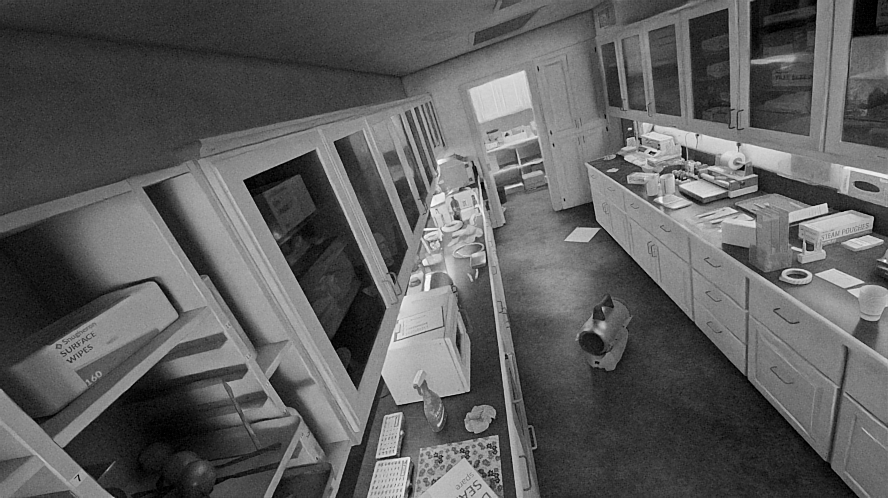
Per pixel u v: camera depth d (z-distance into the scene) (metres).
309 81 1.975
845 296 1.434
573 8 3.701
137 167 0.869
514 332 3.224
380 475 1.373
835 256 1.646
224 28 1.065
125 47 0.920
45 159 0.686
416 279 2.269
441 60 4.497
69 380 0.435
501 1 2.014
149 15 0.827
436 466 1.334
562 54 4.557
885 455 1.259
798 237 1.838
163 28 0.920
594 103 4.765
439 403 1.478
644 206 2.798
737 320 1.981
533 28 4.409
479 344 1.883
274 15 1.103
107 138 0.815
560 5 3.134
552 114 4.846
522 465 1.467
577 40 4.515
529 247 4.624
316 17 1.259
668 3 2.852
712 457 1.842
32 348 0.433
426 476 1.310
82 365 0.451
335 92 2.320
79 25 0.759
